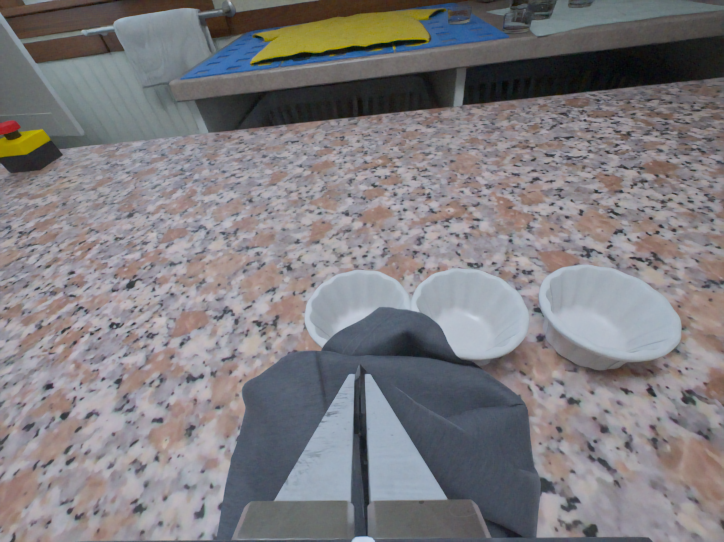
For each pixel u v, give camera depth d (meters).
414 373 0.202
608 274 0.239
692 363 0.224
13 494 0.214
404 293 0.245
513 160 0.447
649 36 0.589
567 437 0.200
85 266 0.385
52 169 0.622
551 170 0.418
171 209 0.459
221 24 1.075
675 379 0.218
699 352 0.229
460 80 0.674
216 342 0.283
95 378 0.271
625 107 0.527
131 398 0.254
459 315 0.268
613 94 0.570
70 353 0.293
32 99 1.011
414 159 0.483
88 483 0.213
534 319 0.263
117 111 1.295
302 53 0.710
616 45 0.600
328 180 0.467
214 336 0.288
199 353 0.277
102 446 0.230
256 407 0.212
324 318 0.259
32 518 0.202
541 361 0.237
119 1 1.037
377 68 0.636
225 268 0.353
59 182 0.573
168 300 0.328
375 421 0.111
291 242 0.373
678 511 0.170
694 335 0.238
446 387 0.202
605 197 0.366
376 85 1.060
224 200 0.460
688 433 0.195
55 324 0.322
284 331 0.283
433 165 0.463
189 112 1.291
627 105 0.532
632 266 0.291
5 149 0.596
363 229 0.375
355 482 0.176
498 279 0.244
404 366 0.204
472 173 0.435
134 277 0.360
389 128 0.576
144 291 0.342
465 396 0.202
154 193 0.501
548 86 1.174
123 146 0.668
